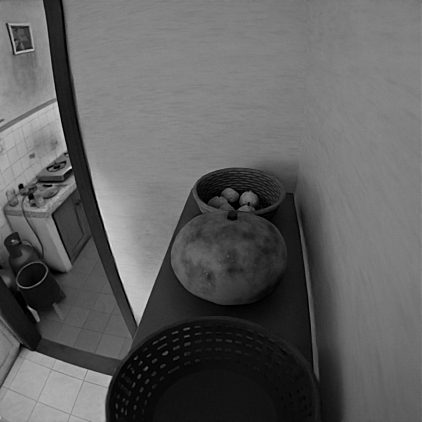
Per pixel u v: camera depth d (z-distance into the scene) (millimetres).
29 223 2273
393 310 186
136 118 723
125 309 1205
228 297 394
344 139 344
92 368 1831
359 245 282
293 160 733
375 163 244
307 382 280
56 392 1622
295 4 503
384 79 204
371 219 253
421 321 141
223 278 379
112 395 258
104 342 2030
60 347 1953
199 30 574
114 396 261
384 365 179
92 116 732
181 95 674
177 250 426
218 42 587
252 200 648
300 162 711
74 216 2720
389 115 205
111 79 666
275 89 635
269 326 422
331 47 365
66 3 540
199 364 359
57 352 1911
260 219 443
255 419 298
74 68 652
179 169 795
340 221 358
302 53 573
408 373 140
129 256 1023
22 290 1916
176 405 318
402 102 177
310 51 529
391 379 161
